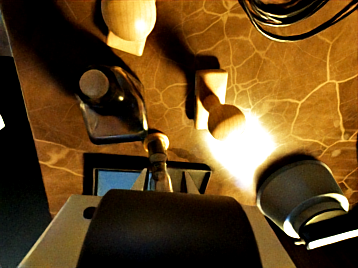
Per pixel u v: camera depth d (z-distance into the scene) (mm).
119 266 52
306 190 269
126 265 52
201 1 181
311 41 213
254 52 210
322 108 257
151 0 116
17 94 950
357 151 300
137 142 240
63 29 176
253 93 232
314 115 260
